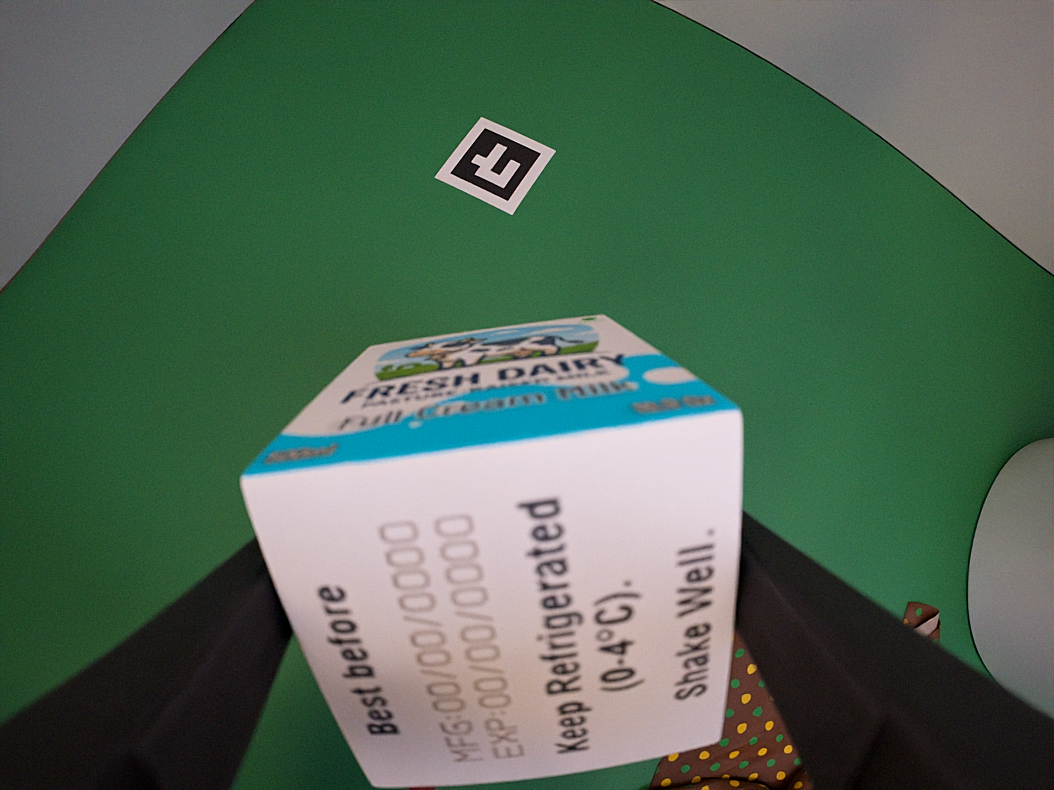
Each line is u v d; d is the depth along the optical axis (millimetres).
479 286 390
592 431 63
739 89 442
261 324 372
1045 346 436
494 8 435
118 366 356
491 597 67
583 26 439
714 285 406
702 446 64
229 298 373
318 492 61
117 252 369
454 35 426
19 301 355
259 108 400
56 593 323
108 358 356
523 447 62
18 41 300
